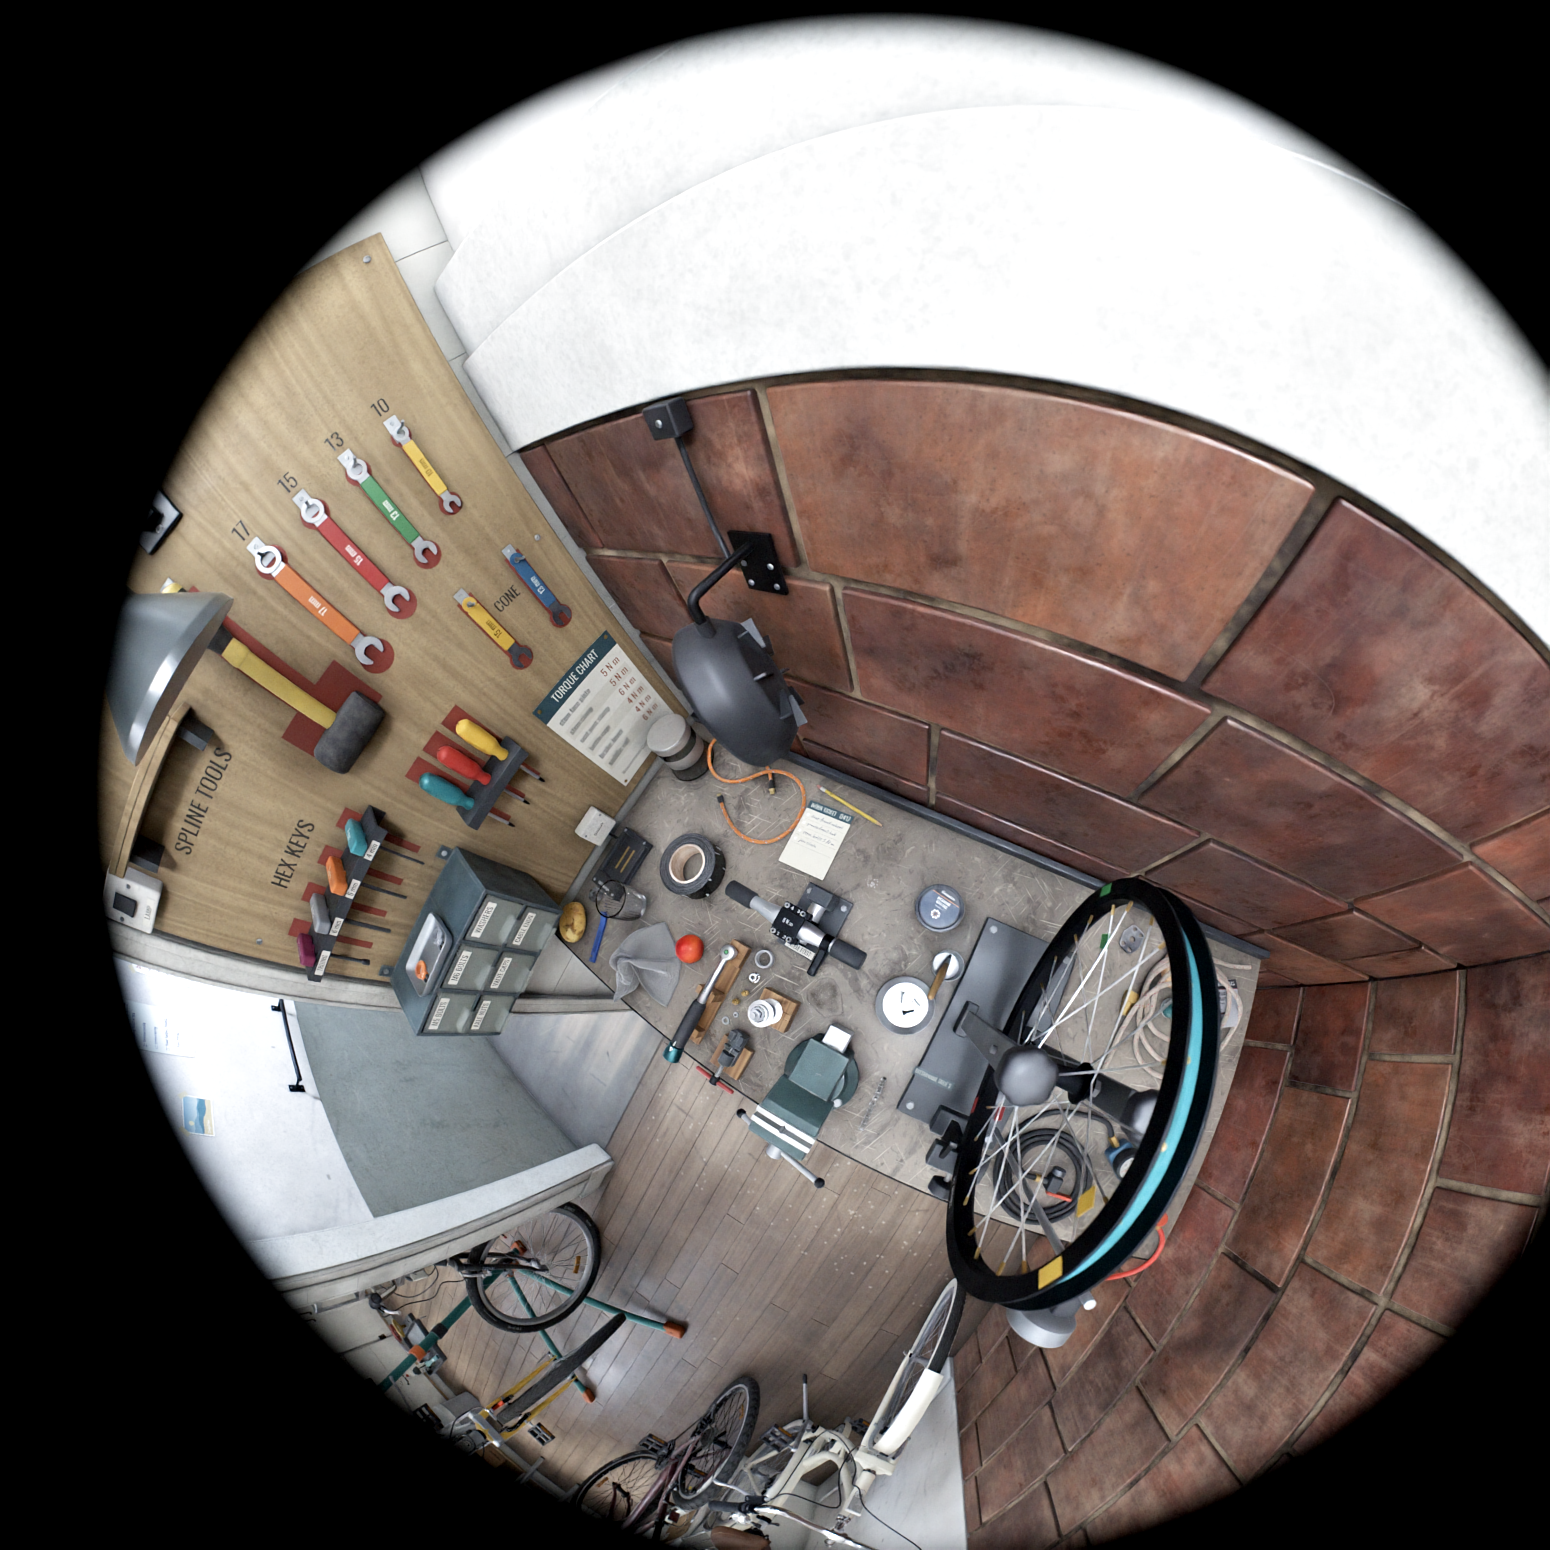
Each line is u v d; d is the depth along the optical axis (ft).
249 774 0.505
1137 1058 1.835
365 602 0.809
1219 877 1.596
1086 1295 0.505
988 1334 2.378
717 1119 4.178
